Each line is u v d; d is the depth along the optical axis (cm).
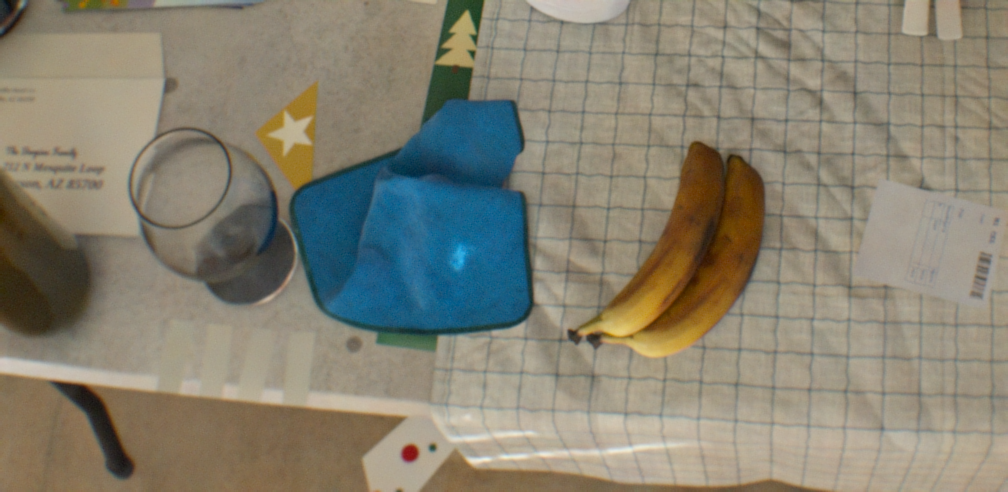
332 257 112.5
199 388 108.3
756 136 115.3
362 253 110.9
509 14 121.7
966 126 114.7
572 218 113.1
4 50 122.9
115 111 119.3
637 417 105.6
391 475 177.3
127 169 116.8
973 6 119.6
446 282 110.0
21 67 121.9
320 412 181.8
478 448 114.4
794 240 111.2
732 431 105.3
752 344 107.6
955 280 108.9
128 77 120.8
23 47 122.9
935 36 118.5
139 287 112.4
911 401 104.9
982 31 118.5
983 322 107.3
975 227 110.8
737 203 109.8
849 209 112.1
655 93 117.6
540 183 114.6
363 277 109.8
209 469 178.9
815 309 108.6
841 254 110.5
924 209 111.7
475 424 107.7
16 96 120.5
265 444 180.1
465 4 122.5
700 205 107.9
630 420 105.6
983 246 110.0
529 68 119.3
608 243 112.0
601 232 112.5
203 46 122.1
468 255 110.6
